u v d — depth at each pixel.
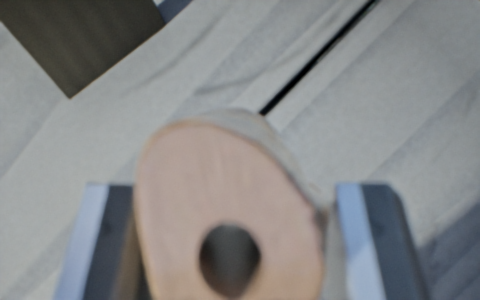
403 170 0.331
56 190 0.337
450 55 0.329
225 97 0.333
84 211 0.118
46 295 0.338
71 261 0.109
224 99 0.333
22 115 0.336
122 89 0.334
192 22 0.332
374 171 0.332
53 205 0.337
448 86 0.330
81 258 0.109
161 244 0.103
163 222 0.102
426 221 0.332
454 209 0.331
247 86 0.332
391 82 0.331
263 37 0.332
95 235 0.113
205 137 0.100
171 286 0.104
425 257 0.332
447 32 0.329
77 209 0.337
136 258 0.111
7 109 0.337
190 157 0.101
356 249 0.109
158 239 0.103
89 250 0.111
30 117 0.336
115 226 0.115
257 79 0.332
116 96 0.335
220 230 0.147
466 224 0.331
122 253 0.110
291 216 0.101
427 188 0.331
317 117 0.332
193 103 0.334
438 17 0.329
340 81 0.331
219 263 0.122
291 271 0.102
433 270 0.332
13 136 0.337
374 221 0.114
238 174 0.101
